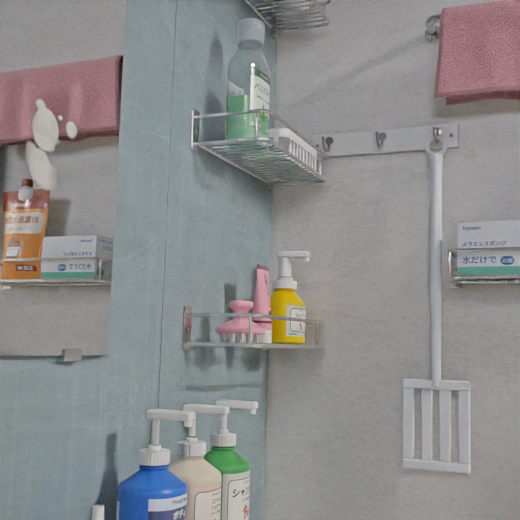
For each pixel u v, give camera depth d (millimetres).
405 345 1296
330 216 1378
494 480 1214
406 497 1264
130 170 968
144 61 1006
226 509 1014
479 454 1228
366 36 1395
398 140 1334
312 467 1333
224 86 1238
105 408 906
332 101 1405
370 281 1334
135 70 984
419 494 1256
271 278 1409
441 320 1245
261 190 1377
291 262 1307
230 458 1038
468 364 1252
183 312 1091
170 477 876
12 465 755
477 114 1297
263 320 1193
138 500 848
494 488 1212
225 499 1016
